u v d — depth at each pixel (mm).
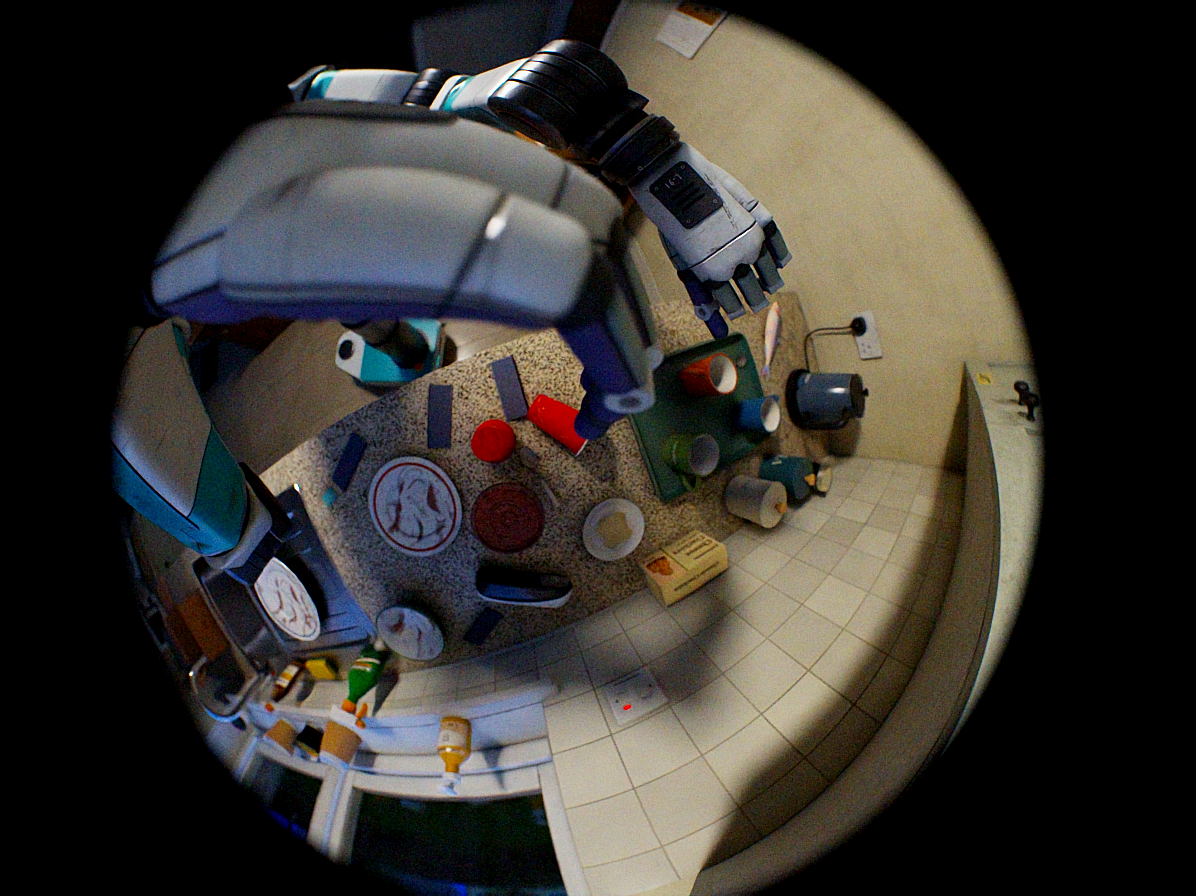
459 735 291
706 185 101
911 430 389
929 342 247
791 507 606
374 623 440
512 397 464
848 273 410
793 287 628
